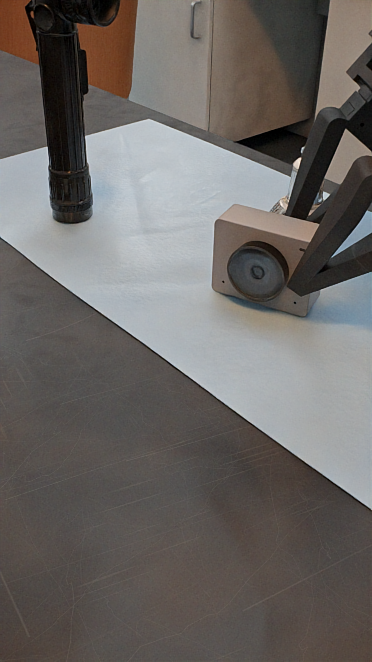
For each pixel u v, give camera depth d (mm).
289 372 316
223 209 454
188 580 226
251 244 336
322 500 256
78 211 427
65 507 250
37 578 225
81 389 304
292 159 2632
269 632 212
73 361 320
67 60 374
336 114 333
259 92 2488
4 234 419
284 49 2471
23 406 294
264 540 240
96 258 397
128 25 1633
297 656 205
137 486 259
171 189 479
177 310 355
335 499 256
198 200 465
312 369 318
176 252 405
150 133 570
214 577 228
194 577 227
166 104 2492
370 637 211
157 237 420
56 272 384
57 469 265
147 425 286
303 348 331
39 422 286
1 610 216
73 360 321
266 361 322
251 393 303
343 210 289
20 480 260
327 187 490
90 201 431
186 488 259
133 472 265
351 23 1679
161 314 352
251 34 2322
